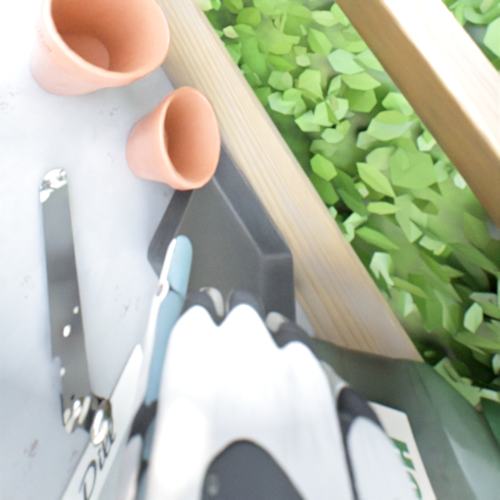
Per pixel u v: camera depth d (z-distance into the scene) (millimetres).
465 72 94
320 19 349
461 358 364
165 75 334
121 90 257
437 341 376
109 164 203
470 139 112
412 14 99
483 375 353
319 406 57
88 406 119
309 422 55
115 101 243
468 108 96
